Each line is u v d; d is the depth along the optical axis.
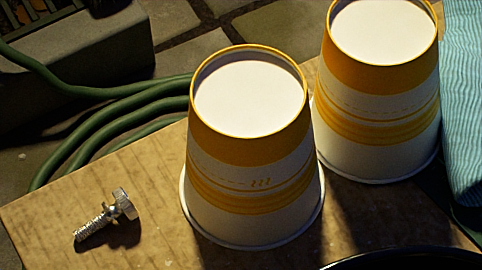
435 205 0.576
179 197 0.577
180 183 0.578
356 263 0.500
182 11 1.583
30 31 1.432
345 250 0.563
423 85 0.529
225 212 0.540
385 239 0.566
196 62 1.537
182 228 0.568
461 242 0.566
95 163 0.587
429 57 0.516
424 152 0.576
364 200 0.577
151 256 0.560
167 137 0.595
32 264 0.557
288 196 0.536
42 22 1.437
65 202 0.575
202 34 1.568
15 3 1.575
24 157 1.456
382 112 0.534
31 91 1.429
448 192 0.578
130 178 0.582
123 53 1.472
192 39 1.559
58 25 1.430
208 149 0.505
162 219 0.571
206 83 0.508
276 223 0.549
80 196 0.577
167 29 1.566
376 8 0.530
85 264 0.558
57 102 1.480
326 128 0.566
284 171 0.517
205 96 0.505
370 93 0.523
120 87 1.483
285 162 0.512
